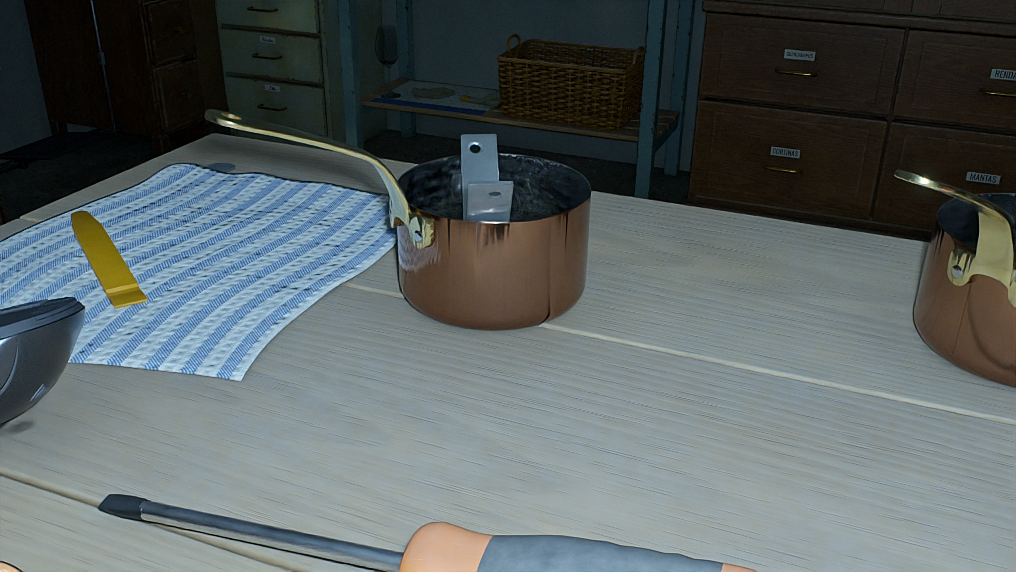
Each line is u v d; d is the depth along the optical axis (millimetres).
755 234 534
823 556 303
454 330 431
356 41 3057
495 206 395
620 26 3134
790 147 2569
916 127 2430
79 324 350
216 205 559
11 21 3175
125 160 3280
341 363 405
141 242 512
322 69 3207
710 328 436
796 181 2601
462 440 356
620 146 3306
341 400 379
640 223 546
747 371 403
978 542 310
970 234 446
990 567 299
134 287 461
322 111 3238
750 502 326
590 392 387
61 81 3251
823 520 318
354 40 3045
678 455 350
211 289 463
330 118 3258
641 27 3109
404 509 321
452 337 426
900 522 318
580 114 2909
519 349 417
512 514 319
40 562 296
